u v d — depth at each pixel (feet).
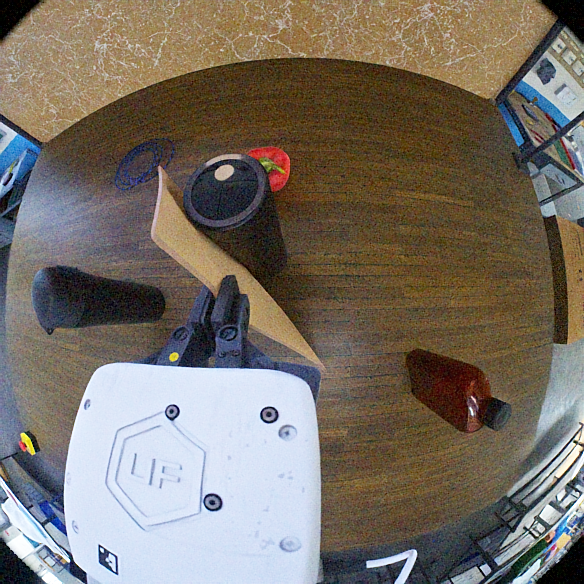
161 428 0.195
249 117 1.340
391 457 1.118
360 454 1.131
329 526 1.075
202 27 0.944
